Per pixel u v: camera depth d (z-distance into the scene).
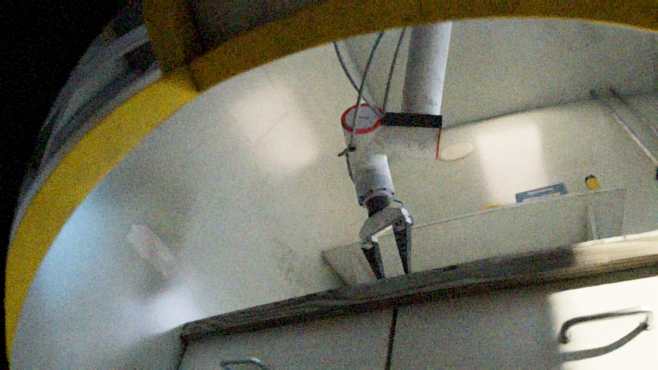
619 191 0.890
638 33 1.323
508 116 1.872
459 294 0.426
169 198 0.585
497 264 0.414
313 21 0.138
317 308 0.477
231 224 0.780
